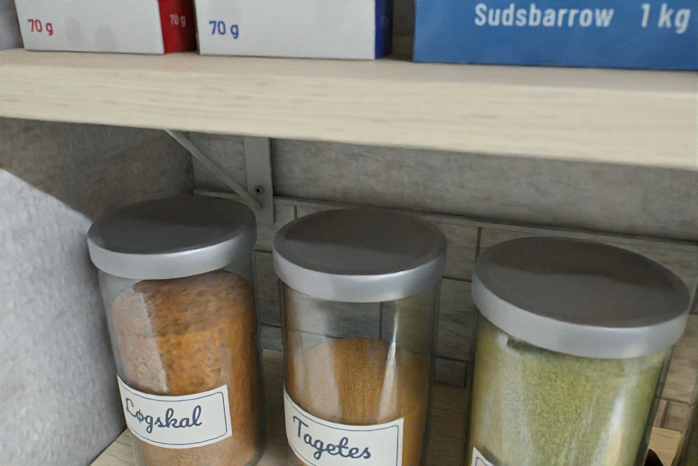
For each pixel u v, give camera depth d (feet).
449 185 1.403
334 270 0.933
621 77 0.616
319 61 0.781
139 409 1.155
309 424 1.080
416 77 0.624
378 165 1.444
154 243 1.045
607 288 0.877
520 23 0.691
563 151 0.571
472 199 1.397
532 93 0.561
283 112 0.655
